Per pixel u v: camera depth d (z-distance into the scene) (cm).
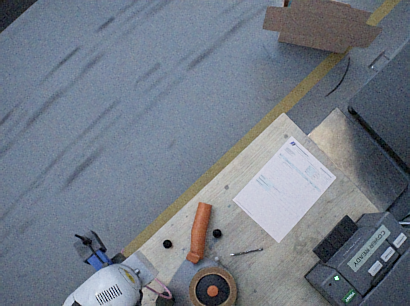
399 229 73.9
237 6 198.1
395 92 139.7
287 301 85.7
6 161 183.4
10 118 187.6
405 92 134.3
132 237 176.5
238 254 87.9
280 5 198.2
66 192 180.5
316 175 91.0
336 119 178.2
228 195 90.4
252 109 187.5
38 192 180.5
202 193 90.5
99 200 179.8
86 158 183.5
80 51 194.0
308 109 187.5
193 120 186.7
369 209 89.5
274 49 193.4
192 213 89.7
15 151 184.3
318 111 187.3
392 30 195.8
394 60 126.4
